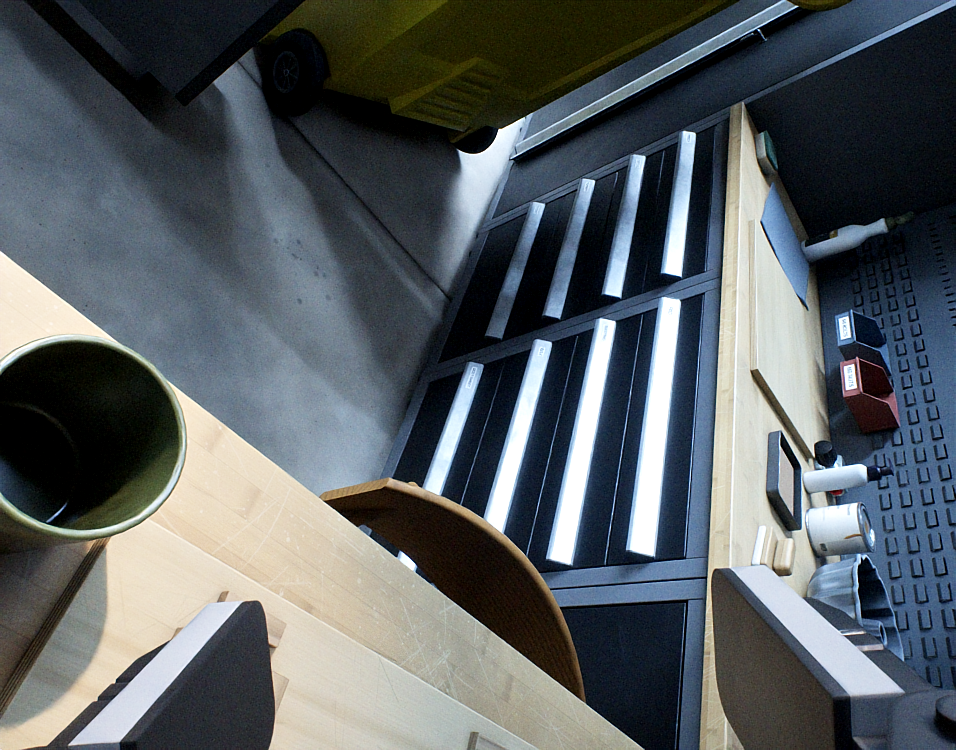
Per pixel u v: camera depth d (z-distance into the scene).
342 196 1.971
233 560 0.412
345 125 2.056
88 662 0.325
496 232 2.274
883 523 1.447
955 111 1.727
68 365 0.304
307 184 1.877
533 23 1.749
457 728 0.492
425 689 0.478
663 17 1.900
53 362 0.298
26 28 1.386
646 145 2.035
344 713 0.424
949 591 1.368
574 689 0.855
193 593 0.371
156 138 1.553
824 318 1.903
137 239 1.457
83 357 0.298
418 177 2.270
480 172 2.574
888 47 1.661
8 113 1.319
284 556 0.440
